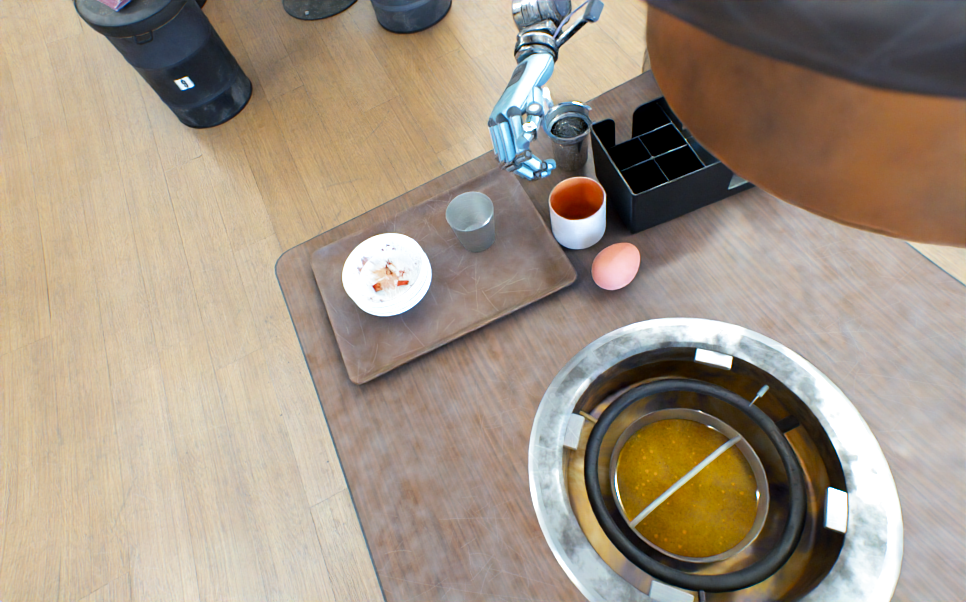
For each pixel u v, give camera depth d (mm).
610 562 780
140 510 1594
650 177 844
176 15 1976
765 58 149
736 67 157
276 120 2249
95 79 2563
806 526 761
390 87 2220
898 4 71
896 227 148
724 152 168
